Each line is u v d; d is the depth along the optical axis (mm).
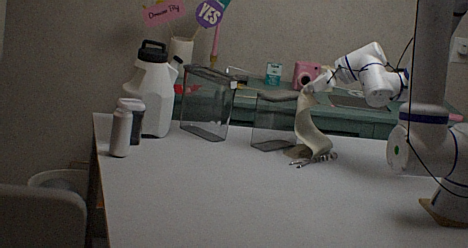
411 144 3173
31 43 4364
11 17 4321
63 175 4498
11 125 4456
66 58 4403
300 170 3607
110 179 3226
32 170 4528
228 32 4467
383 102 3591
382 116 4197
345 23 4526
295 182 3472
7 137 4469
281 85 4457
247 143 3826
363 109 4247
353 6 4509
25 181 4538
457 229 3263
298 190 3396
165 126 3712
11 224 1704
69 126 4492
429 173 3149
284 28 4495
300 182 3480
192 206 3105
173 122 3947
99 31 4389
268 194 3314
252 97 4163
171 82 3705
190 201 3144
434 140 3191
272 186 3396
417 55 3205
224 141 3806
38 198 1694
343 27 4531
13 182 4532
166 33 4431
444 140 3217
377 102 3586
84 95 4461
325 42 4539
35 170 4530
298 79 4383
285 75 4559
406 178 3704
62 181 4290
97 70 4437
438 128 3192
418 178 3726
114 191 3129
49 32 4361
